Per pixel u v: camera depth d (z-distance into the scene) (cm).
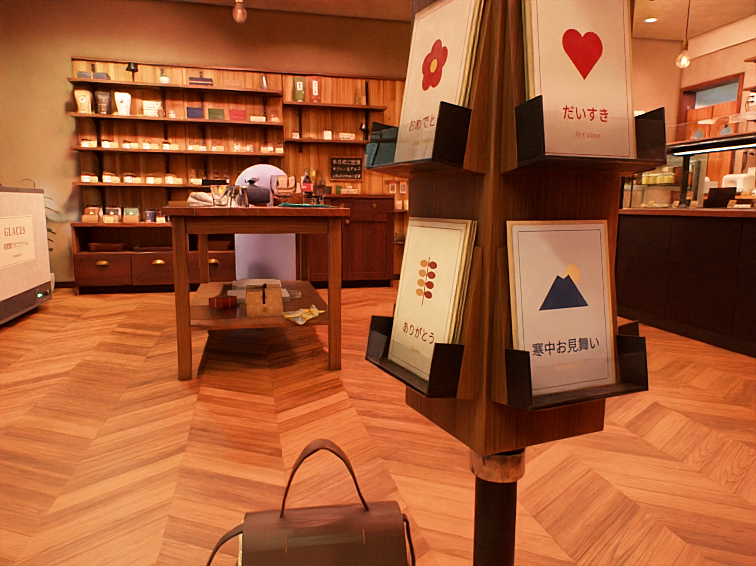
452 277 51.1
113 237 515.4
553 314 50.4
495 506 60.5
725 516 147.0
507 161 47.0
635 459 178.2
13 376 258.2
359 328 357.9
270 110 529.8
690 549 132.9
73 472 167.7
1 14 474.6
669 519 145.0
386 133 58.2
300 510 96.4
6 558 128.4
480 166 48.1
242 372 264.6
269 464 172.5
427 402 60.0
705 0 496.1
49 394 234.4
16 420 207.1
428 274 54.9
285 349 306.0
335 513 95.3
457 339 50.8
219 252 495.1
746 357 298.1
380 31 544.2
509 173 48.0
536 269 49.7
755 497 156.8
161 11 500.0
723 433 199.5
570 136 47.1
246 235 418.2
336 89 540.4
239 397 230.9
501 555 61.3
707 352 307.1
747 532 140.2
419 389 50.4
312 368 271.4
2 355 292.7
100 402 225.1
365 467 170.8
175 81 508.1
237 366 274.1
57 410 216.7
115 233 515.2
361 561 90.6
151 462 173.8
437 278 53.4
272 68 527.1
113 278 478.5
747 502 154.1
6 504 150.7
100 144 500.9
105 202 509.5
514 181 48.9
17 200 367.0
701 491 159.3
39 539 135.2
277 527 92.0
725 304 312.4
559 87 46.7
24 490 157.7
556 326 50.5
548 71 46.2
